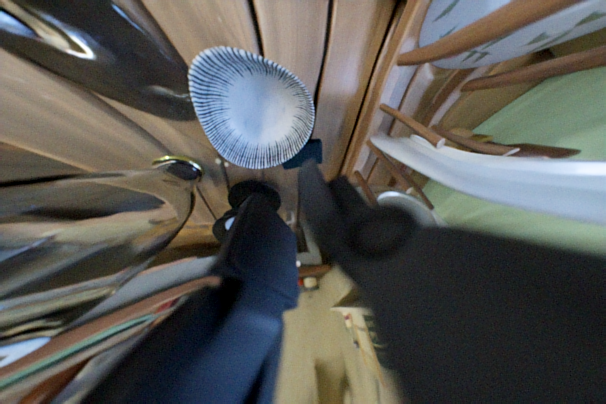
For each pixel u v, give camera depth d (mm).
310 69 119
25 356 555
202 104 88
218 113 108
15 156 822
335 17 99
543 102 200
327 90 142
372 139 117
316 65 117
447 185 57
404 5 107
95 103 111
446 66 127
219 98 101
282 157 149
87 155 132
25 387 660
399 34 100
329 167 228
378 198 195
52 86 106
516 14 62
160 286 661
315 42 104
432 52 82
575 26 113
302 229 1826
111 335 627
